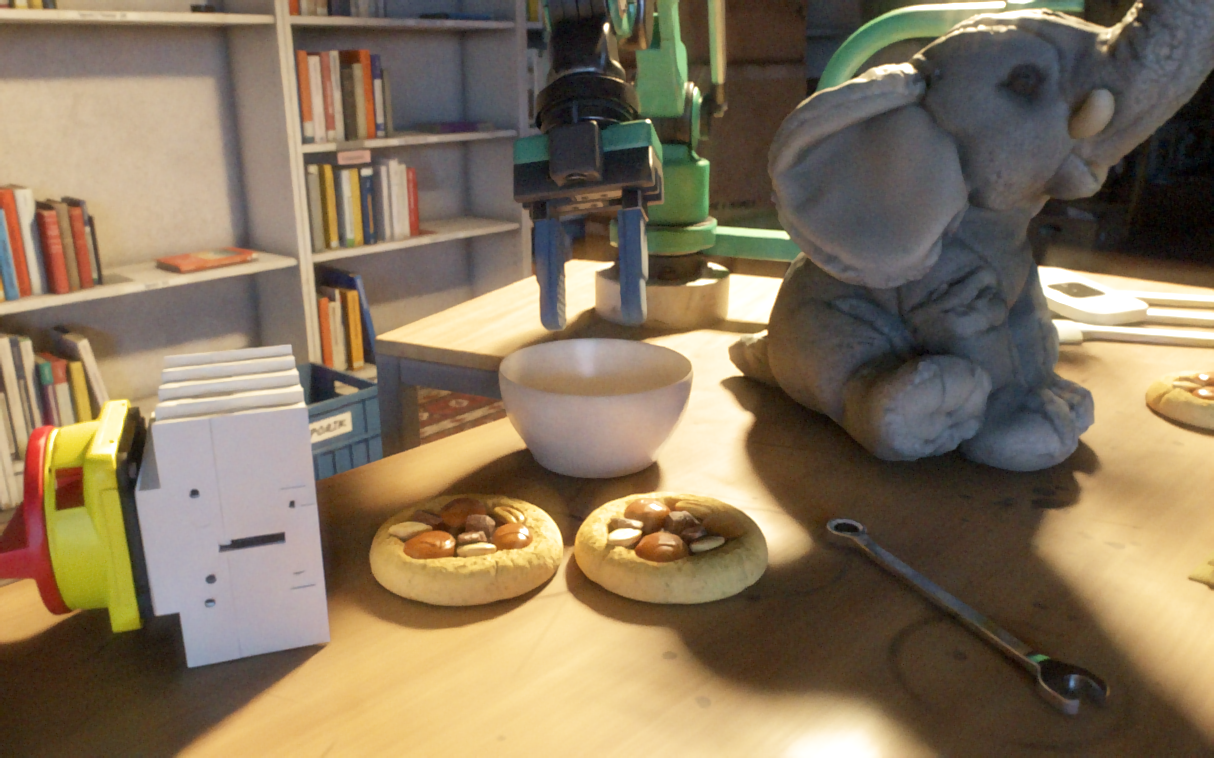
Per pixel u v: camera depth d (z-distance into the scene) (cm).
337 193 271.4
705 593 37.2
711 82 99.2
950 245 48.1
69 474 32.8
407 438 100.1
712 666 33.7
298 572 34.1
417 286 323.5
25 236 218.3
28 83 230.4
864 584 38.9
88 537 32.1
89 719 31.4
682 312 99.1
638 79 91.7
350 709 31.7
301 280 262.4
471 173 326.0
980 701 31.8
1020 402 48.3
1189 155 847.0
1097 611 36.8
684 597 37.2
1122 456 51.0
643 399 46.0
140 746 30.1
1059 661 32.8
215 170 266.8
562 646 35.0
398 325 321.5
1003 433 47.5
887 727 30.6
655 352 53.5
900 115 47.3
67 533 32.0
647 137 51.4
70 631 36.3
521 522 40.7
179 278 239.4
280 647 34.7
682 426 55.7
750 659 34.1
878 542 42.2
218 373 37.0
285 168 254.9
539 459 49.7
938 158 46.3
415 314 325.4
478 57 310.5
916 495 46.7
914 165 46.8
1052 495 46.4
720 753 29.5
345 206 270.4
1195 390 56.5
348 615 37.1
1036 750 29.5
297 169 254.4
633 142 51.5
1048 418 47.6
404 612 37.3
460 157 324.5
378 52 294.2
